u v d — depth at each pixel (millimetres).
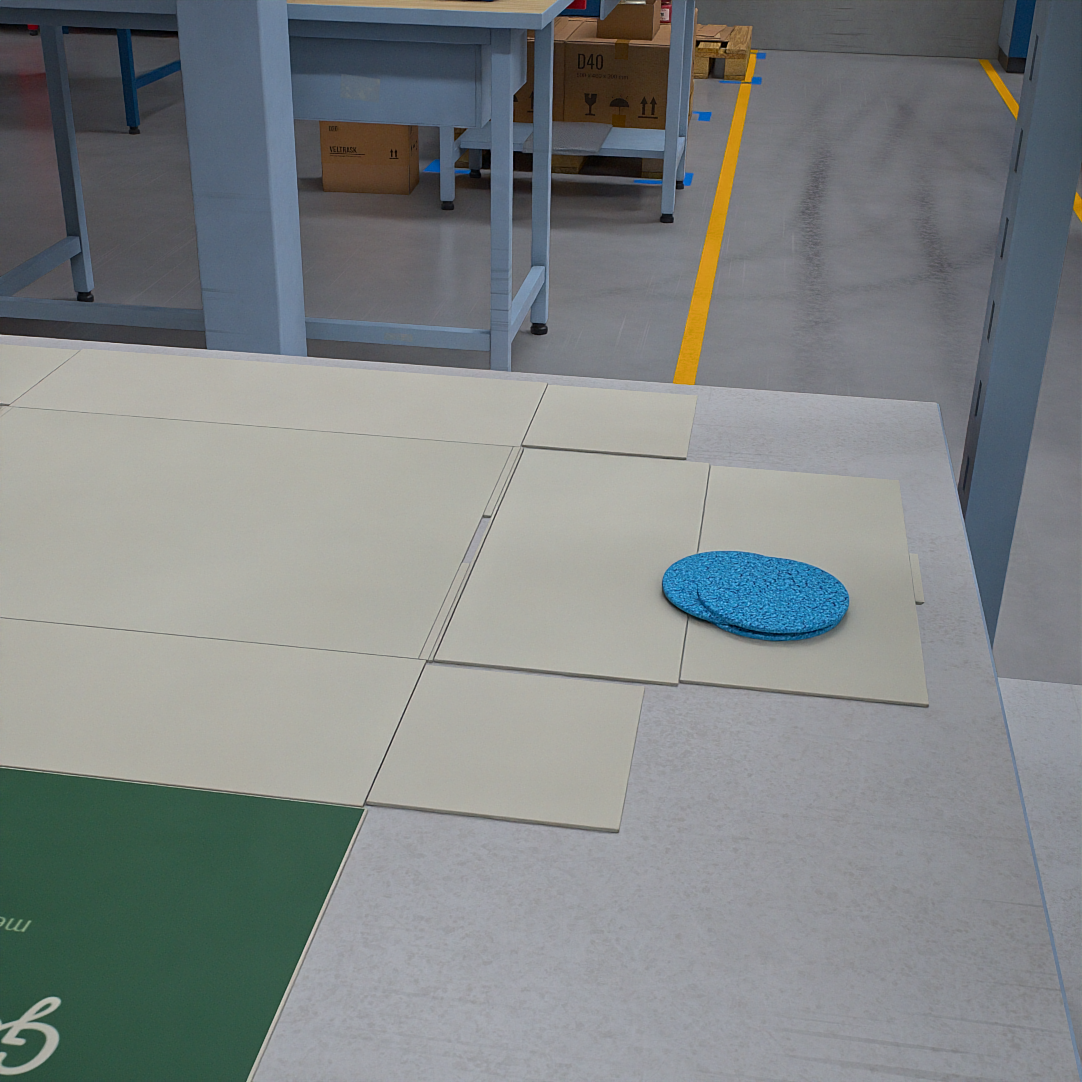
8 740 581
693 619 675
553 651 648
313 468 816
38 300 3367
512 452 840
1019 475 895
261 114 2747
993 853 533
